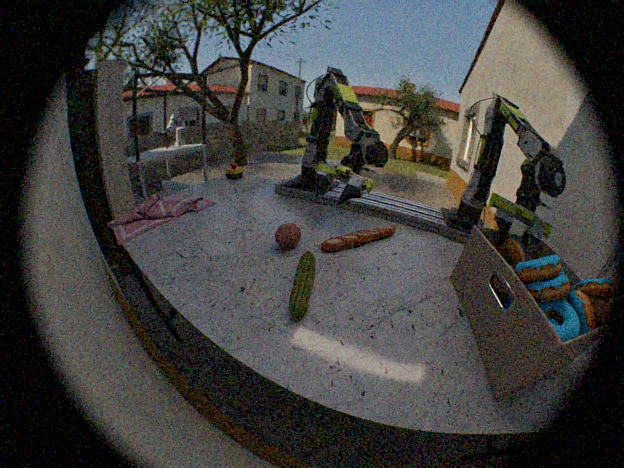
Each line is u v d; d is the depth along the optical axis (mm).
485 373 199
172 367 678
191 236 500
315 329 303
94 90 626
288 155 6372
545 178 199
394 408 183
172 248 442
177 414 166
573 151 489
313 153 714
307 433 591
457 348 257
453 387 195
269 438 545
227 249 468
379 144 503
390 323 317
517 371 136
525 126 237
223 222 583
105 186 1024
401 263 470
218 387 731
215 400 661
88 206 1002
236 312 314
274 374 227
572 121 440
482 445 362
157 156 1642
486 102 2114
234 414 621
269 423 617
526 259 354
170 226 535
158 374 295
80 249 251
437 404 176
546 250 303
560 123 568
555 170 178
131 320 552
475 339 265
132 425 55
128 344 247
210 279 373
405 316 330
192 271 384
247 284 376
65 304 78
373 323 318
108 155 852
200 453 97
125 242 427
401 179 4733
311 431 602
